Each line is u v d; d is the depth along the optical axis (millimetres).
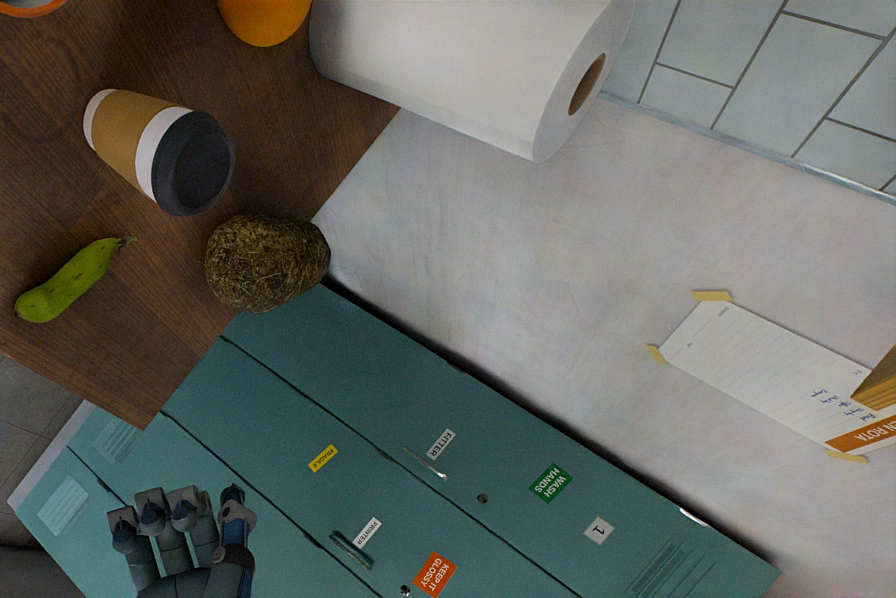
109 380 590
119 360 582
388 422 1541
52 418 1896
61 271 450
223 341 1778
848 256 554
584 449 1356
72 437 1913
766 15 430
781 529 1096
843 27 403
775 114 485
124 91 375
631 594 1261
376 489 1516
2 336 458
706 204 619
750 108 495
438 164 890
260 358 1719
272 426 1660
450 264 1135
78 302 494
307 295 1706
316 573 1528
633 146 622
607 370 1060
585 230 787
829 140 472
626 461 1341
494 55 395
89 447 1879
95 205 444
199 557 555
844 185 492
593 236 786
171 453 1763
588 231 785
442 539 1431
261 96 495
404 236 1168
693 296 744
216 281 542
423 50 426
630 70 542
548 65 376
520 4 380
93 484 1844
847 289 585
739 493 1095
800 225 563
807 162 500
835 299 604
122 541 481
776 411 818
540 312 1053
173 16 390
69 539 1834
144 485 1774
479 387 1473
